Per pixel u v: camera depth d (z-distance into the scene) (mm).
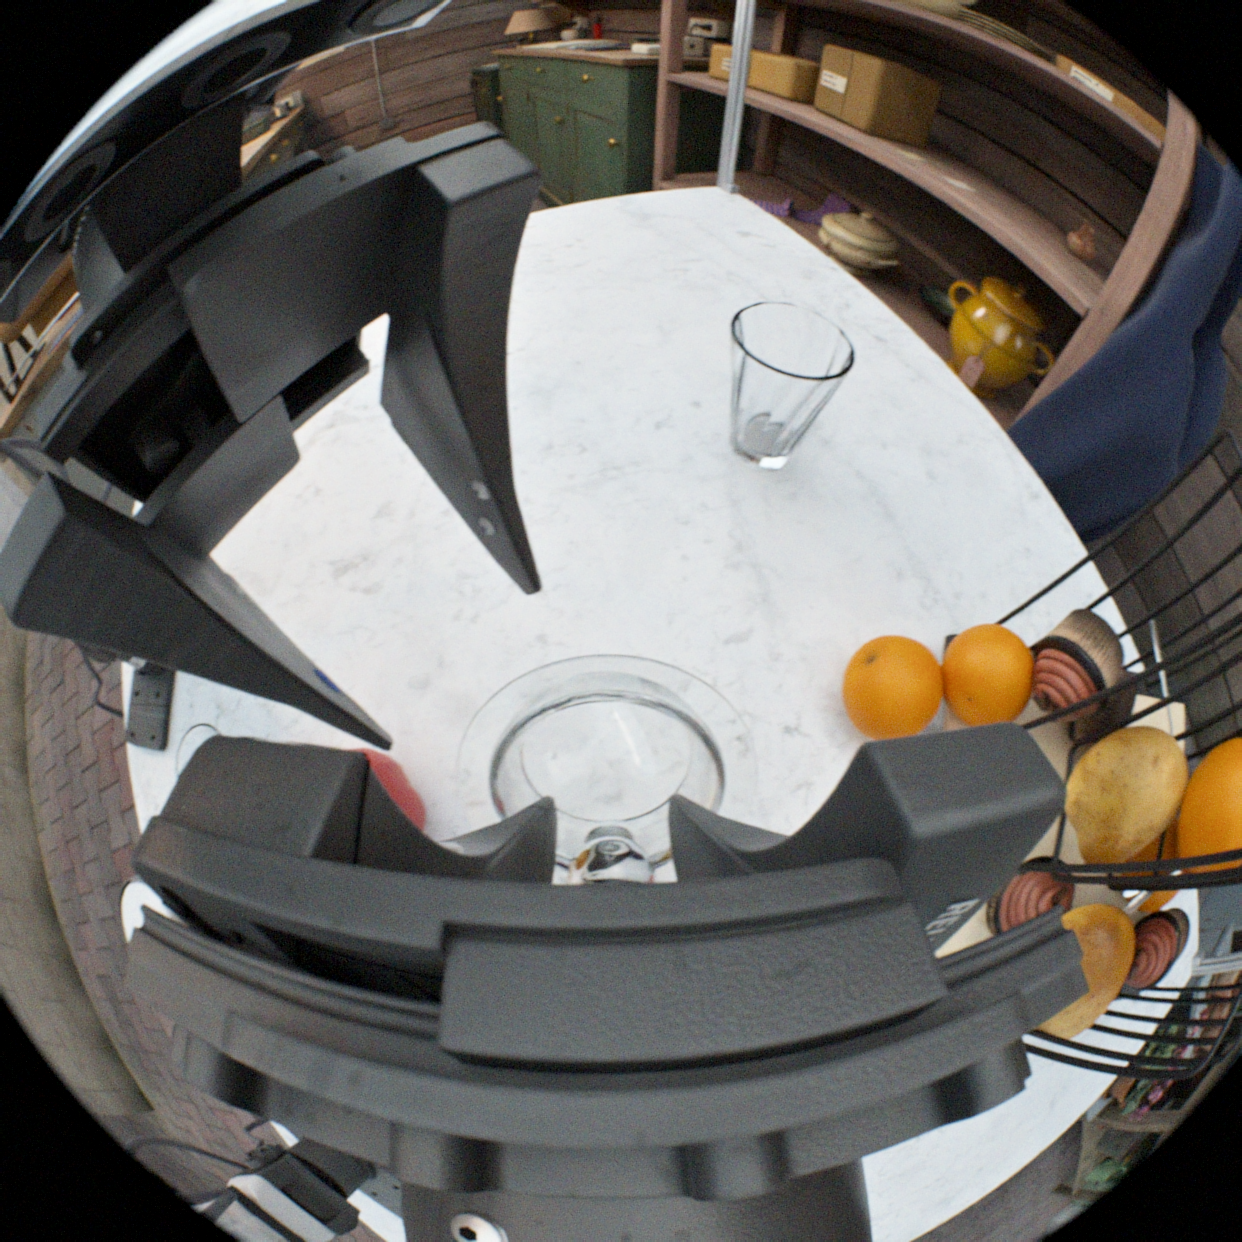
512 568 152
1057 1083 195
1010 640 273
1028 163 505
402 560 388
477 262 76
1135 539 745
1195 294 198
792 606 381
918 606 384
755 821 323
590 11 1189
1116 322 366
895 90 476
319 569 384
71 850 754
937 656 368
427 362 96
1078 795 190
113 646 54
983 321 674
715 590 384
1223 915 360
